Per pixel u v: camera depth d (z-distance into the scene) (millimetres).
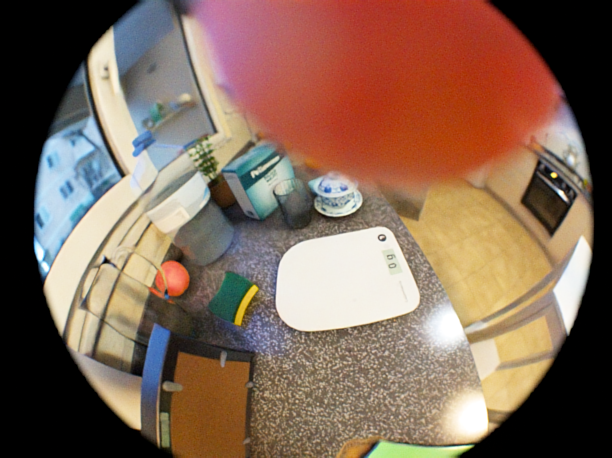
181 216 246
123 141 198
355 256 265
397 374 127
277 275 287
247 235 388
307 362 166
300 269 268
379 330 181
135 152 153
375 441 55
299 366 163
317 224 367
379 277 226
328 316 199
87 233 104
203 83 595
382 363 145
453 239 1137
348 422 88
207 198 305
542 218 523
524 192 745
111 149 173
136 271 217
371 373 138
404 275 217
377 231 293
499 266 771
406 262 249
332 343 182
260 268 306
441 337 142
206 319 230
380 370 138
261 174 374
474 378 71
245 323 222
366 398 112
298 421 96
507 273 689
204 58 515
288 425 91
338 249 283
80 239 84
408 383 112
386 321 188
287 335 201
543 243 528
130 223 243
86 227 103
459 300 766
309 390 134
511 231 911
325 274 252
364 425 80
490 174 1241
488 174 1275
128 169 230
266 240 362
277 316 227
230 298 234
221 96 771
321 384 139
